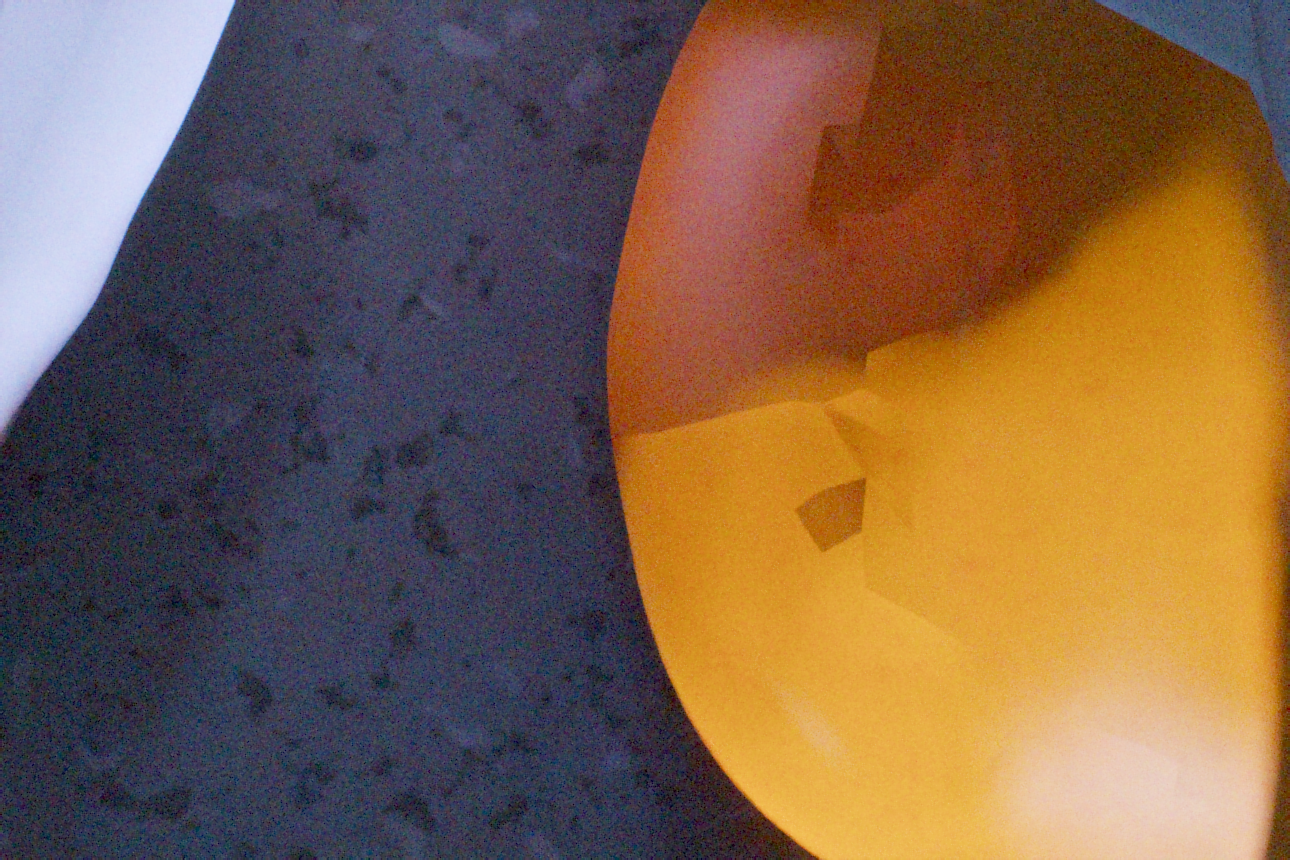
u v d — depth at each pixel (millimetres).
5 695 166
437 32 170
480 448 171
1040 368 129
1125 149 129
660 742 175
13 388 151
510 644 172
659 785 175
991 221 130
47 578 166
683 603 145
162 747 168
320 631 170
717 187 140
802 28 138
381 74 169
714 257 139
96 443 166
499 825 173
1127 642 130
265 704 169
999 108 131
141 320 166
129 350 166
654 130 150
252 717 169
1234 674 131
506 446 172
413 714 171
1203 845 134
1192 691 131
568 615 173
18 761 166
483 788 172
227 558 168
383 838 171
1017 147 131
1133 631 130
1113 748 132
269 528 169
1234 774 132
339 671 170
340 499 170
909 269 132
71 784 167
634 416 146
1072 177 129
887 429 132
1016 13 132
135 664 167
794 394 134
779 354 135
